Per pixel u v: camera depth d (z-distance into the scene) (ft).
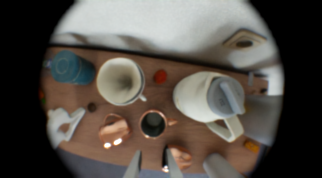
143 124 1.279
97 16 0.773
